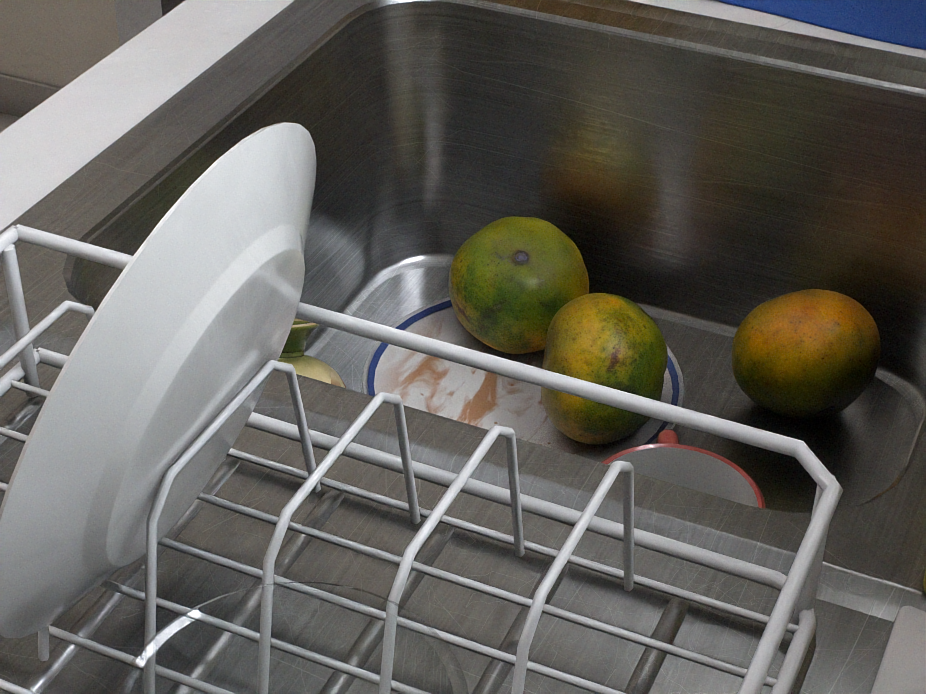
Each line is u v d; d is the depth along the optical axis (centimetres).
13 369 65.7
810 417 91.7
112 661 55.6
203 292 46.3
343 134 96.5
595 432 86.5
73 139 83.1
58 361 66.4
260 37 91.7
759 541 59.7
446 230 104.6
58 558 47.4
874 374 90.8
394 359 94.9
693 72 92.7
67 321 70.2
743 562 57.4
